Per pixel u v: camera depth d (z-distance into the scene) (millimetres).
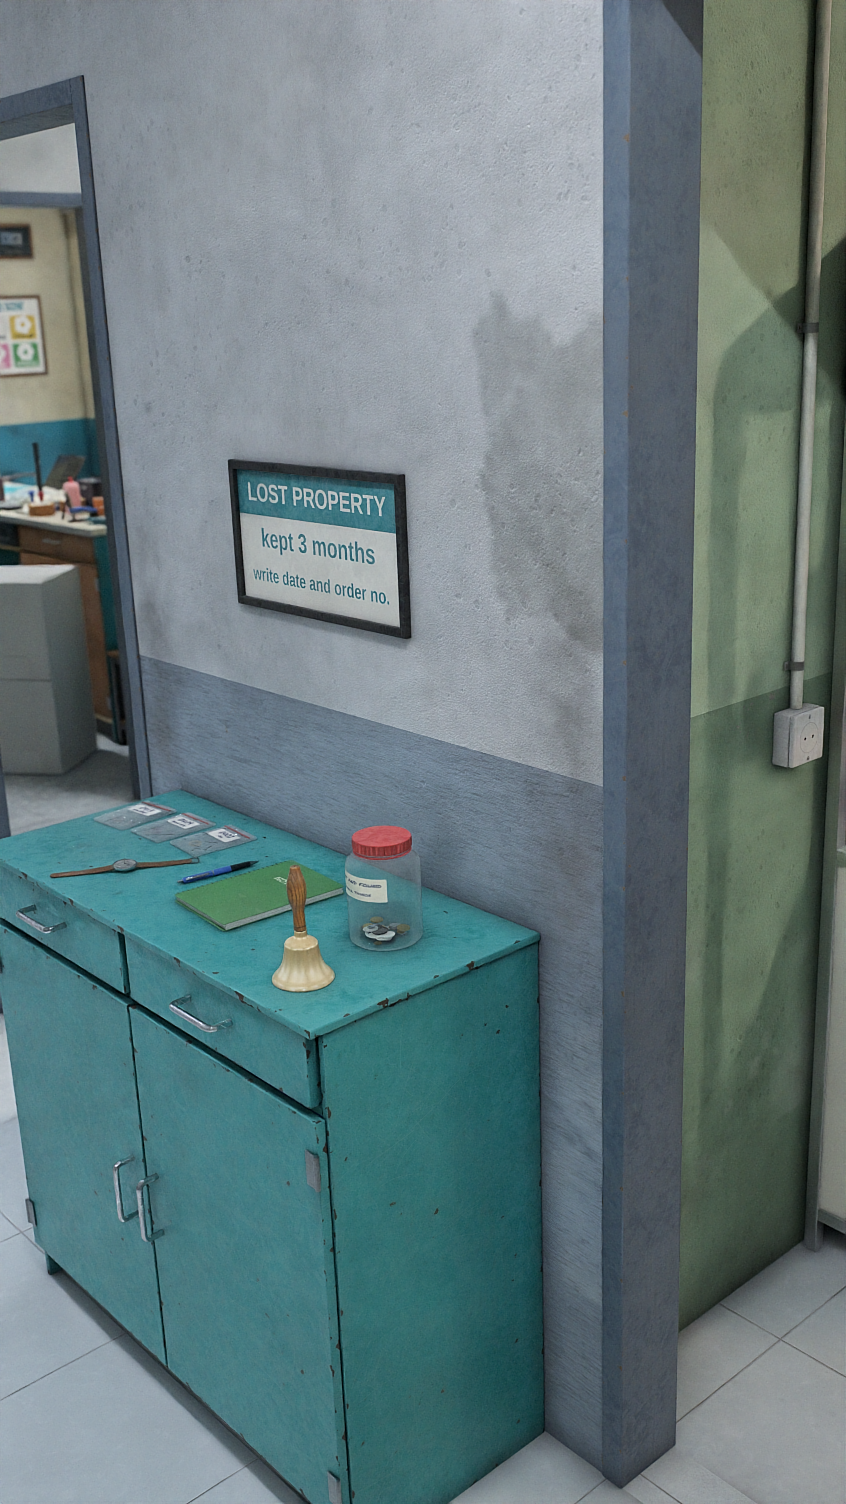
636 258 1642
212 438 2347
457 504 1945
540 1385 2234
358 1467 1986
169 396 2415
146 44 2242
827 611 2334
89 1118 2335
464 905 2110
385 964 1930
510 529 1880
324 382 2099
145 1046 2120
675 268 1689
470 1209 2035
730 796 2257
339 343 2054
